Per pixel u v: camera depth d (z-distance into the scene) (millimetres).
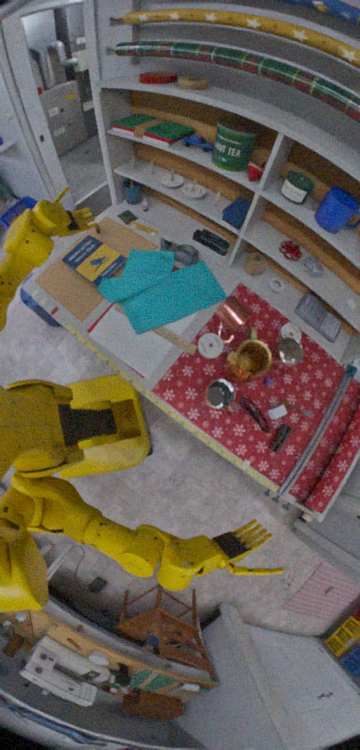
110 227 850
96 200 1964
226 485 1520
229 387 706
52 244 440
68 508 410
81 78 1304
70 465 513
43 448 405
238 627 1001
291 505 1515
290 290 851
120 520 1405
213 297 808
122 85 335
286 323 817
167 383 736
